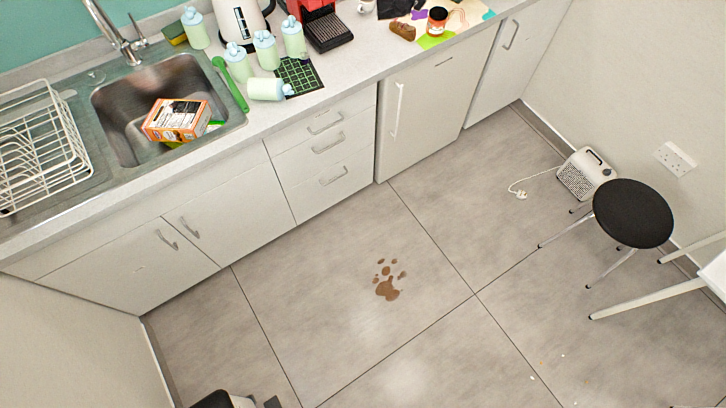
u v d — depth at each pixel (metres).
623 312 1.814
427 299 1.840
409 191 2.099
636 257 1.934
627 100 1.727
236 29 1.243
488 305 1.828
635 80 1.652
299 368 1.705
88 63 1.297
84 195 1.073
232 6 1.179
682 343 1.753
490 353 1.734
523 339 1.760
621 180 1.614
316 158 1.518
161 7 1.312
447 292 1.855
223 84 1.251
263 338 1.761
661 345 1.750
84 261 1.217
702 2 1.323
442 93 1.677
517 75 1.992
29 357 0.999
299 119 1.232
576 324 1.790
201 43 1.304
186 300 1.837
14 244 1.011
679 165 1.639
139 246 1.316
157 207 1.214
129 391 1.339
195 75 1.396
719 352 1.737
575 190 2.035
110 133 1.221
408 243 1.966
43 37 1.186
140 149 1.347
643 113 1.694
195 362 1.715
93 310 1.408
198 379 1.685
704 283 1.191
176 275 1.609
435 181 2.126
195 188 1.246
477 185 2.116
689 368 1.707
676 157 1.633
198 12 1.382
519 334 1.770
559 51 1.899
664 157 1.678
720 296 1.172
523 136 2.261
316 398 1.653
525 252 1.945
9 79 1.211
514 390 1.667
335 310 1.817
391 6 1.416
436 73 1.522
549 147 2.227
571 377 1.690
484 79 1.813
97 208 1.058
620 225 1.516
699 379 1.687
